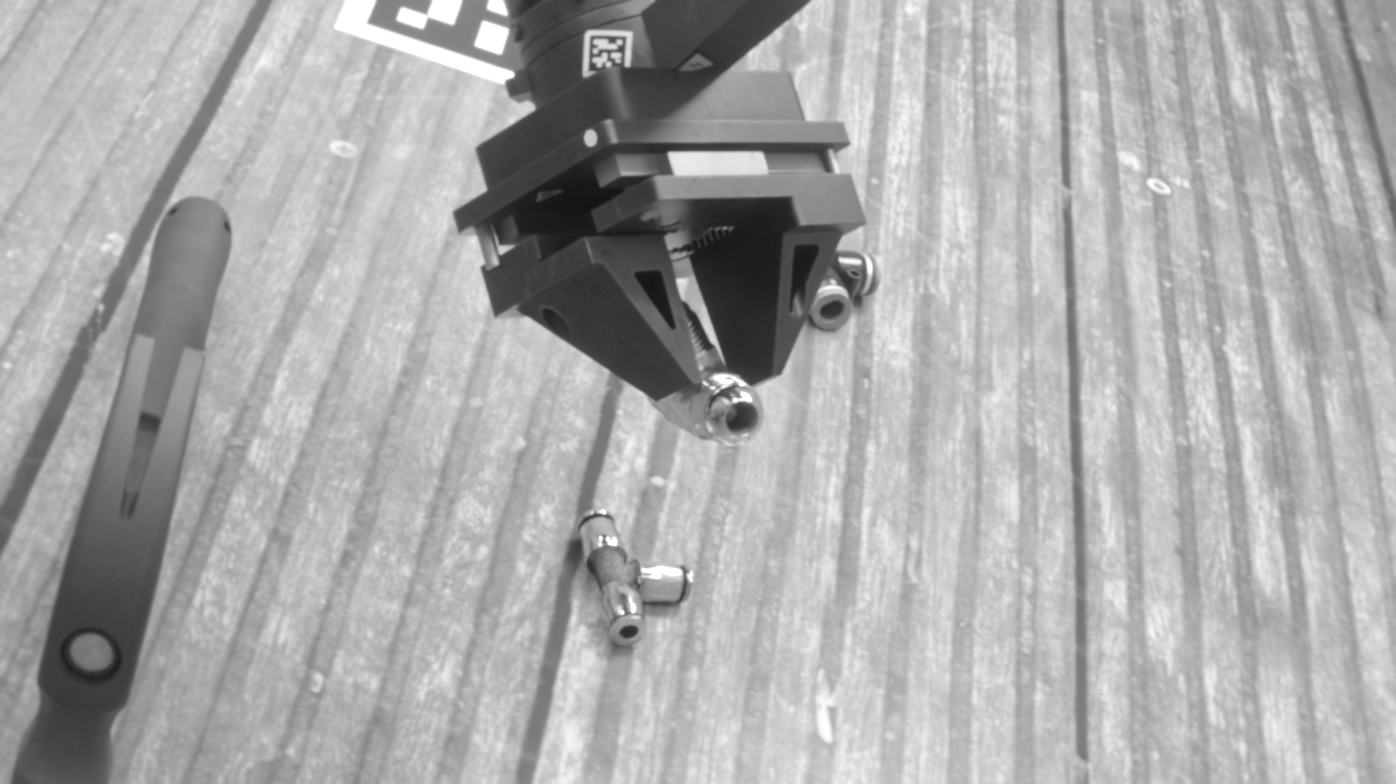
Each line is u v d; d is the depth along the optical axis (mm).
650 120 750
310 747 802
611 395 995
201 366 711
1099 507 1046
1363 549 1088
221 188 1014
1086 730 934
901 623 947
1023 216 1208
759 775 860
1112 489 1059
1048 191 1235
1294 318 1222
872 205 1169
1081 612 988
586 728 850
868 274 1094
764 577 941
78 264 947
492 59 1157
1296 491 1105
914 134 1233
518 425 962
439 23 1167
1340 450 1144
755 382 798
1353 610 1050
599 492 947
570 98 760
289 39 1115
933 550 987
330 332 967
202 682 807
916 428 1045
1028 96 1305
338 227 1020
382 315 985
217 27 1104
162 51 1076
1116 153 1290
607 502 944
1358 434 1160
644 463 969
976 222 1189
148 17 1092
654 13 774
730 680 892
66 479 857
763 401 1025
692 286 1070
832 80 1248
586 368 1003
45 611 807
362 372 955
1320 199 1331
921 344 1094
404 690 835
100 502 691
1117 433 1092
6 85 1019
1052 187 1239
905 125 1237
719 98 781
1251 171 1327
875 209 1167
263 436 908
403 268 1013
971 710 922
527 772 826
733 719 877
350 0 1157
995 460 1047
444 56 1146
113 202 983
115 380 904
